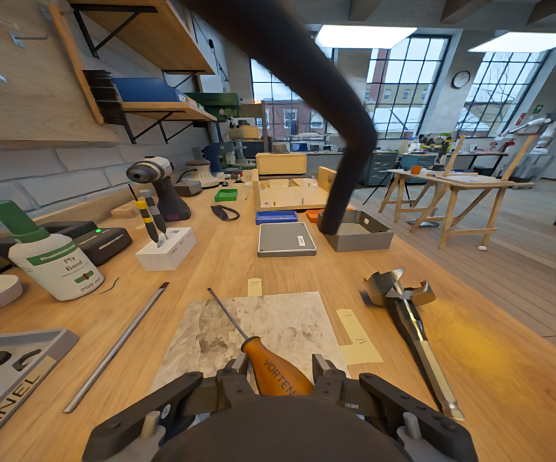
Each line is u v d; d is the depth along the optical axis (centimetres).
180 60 86.5
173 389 9.7
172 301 24.1
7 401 13.9
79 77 46.6
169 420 8.8
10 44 35.2
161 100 60.4
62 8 49.0
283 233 39.1
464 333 19.4
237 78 338.7
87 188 51.7
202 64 91.3
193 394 10.6
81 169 50.5
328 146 387.1
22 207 37.7
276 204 52.9
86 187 51.4
